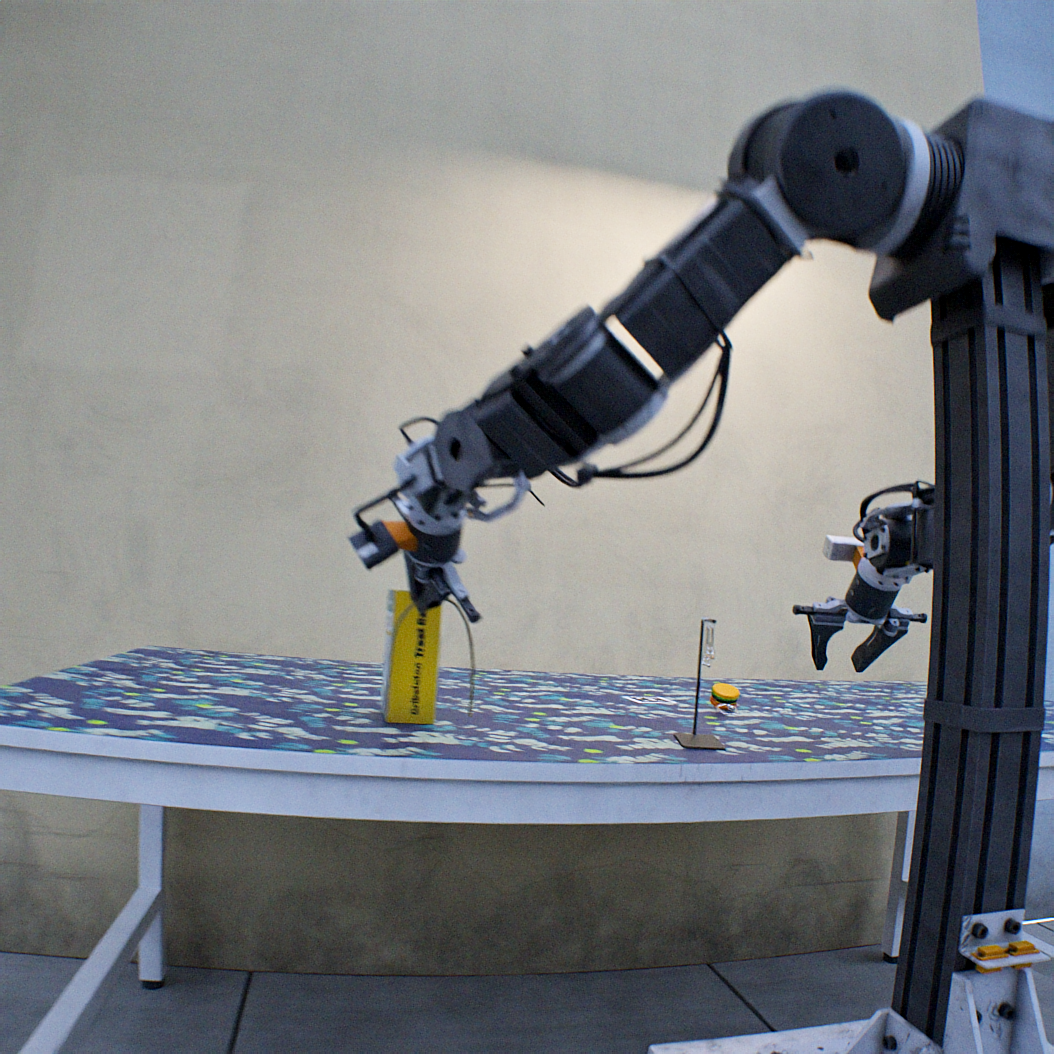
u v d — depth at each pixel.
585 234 1.776
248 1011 1.368
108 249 1.570
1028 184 0.492
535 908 1.660
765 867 1.768
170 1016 1.307
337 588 1.625
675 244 0.511
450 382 1.695
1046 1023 1.394
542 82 1.782
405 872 1.613
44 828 1.475
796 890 1.780
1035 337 0.512
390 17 1.721
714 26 1.889
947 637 0.528
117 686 0.933
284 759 0.680
